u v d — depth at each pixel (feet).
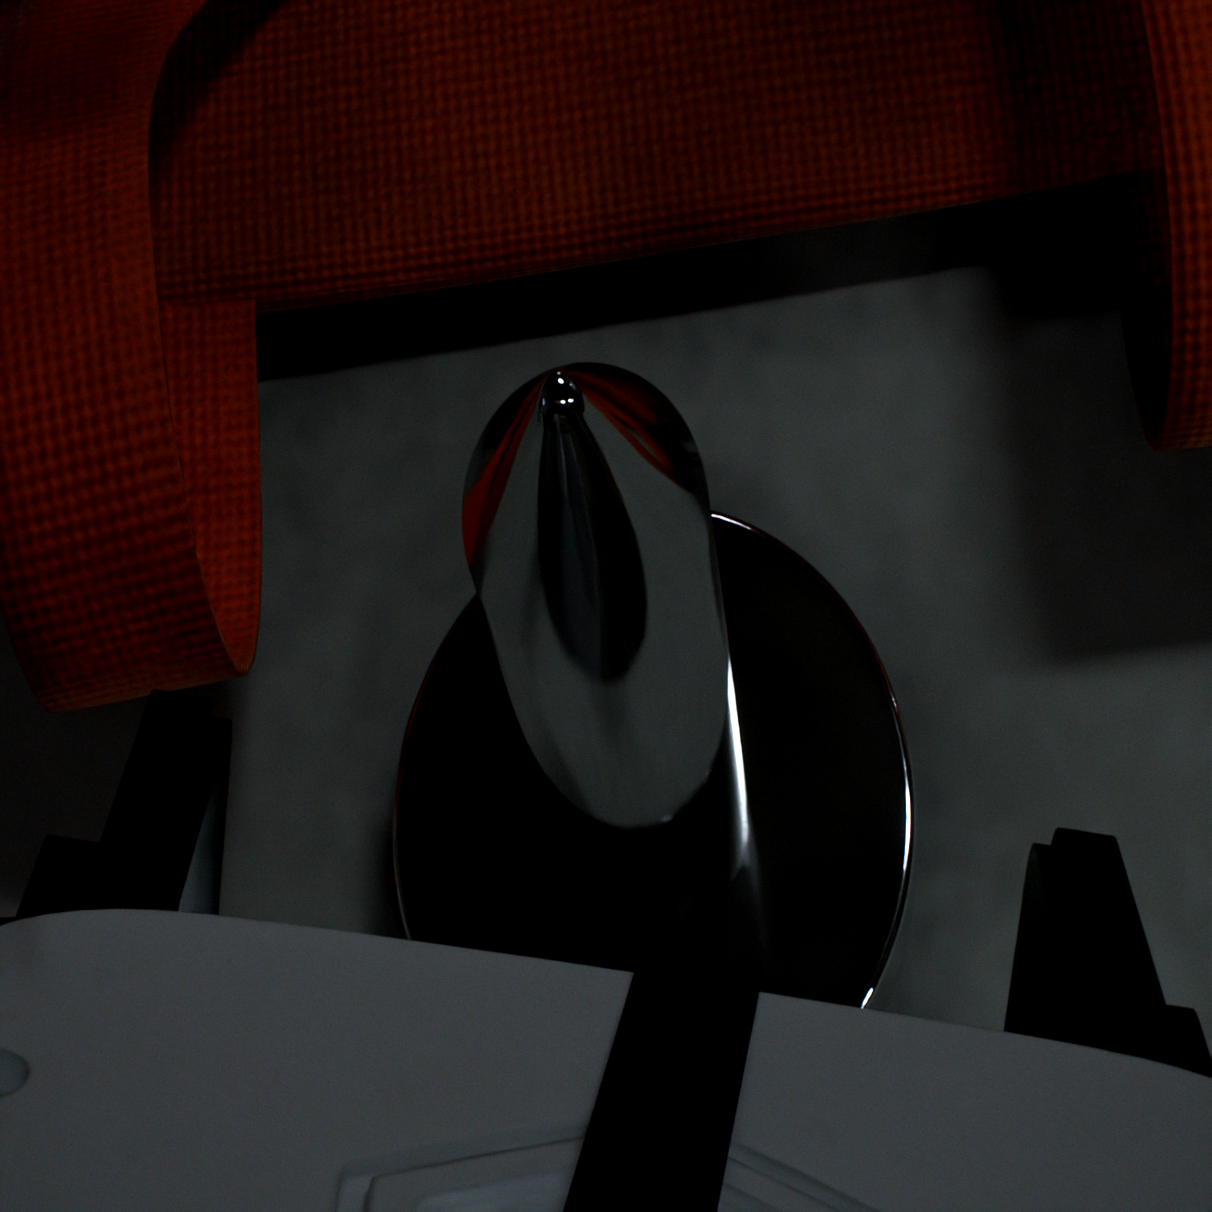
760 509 1.422
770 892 1.312
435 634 1.421
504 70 1.433
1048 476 1.414
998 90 1.408
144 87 1.325
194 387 1.397
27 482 1.242
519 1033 0.687
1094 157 1.401
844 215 1.403
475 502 1.020
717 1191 0.614
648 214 1.404
